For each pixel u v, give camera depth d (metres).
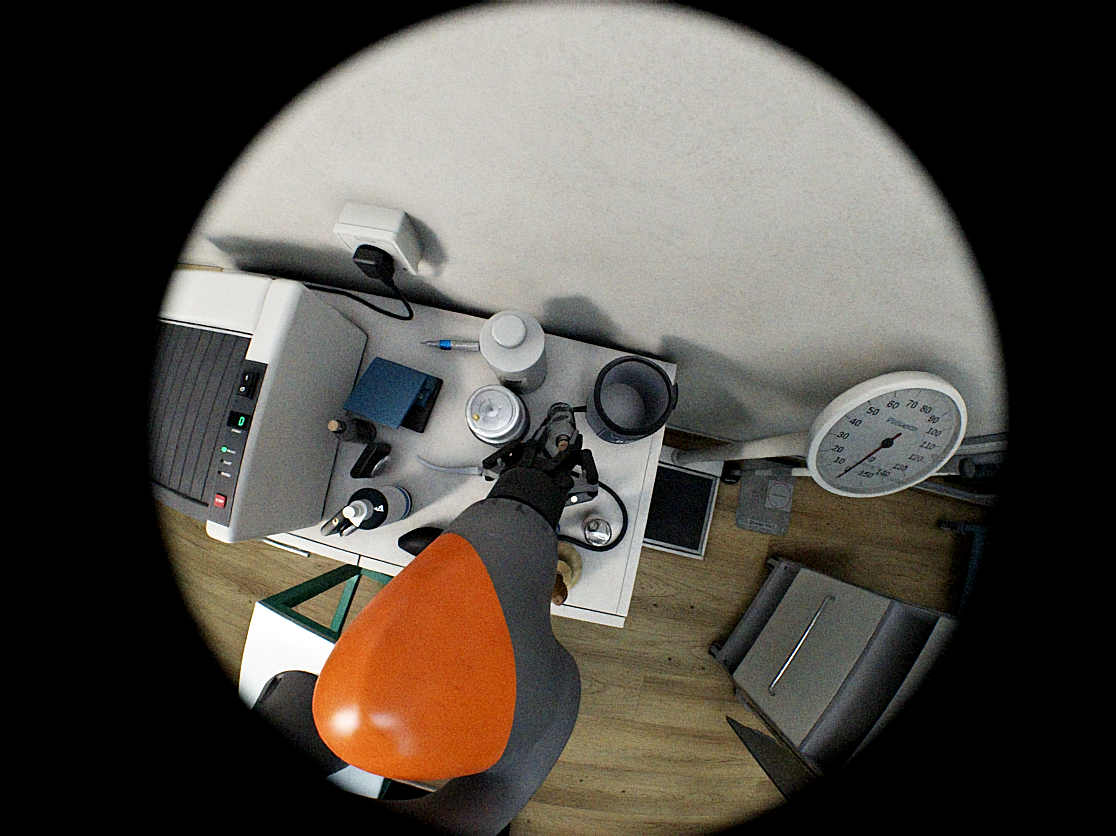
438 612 0.203
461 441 0.619
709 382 0.761
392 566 0.589
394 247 0.411
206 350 0.461
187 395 0.447
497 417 0.508
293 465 0.489
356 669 0.171
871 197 0.243
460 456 0.616
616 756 1.239
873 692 0.735
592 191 0.320
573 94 0.229
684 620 1.317
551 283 0.504
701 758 1.253
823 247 0.313
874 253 0.299
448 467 0.613
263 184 0.376
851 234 0.287
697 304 0.472
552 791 1.208
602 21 0.174
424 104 0.254
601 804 1.210
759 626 1.217
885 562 1.387
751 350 0.566
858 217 0.267
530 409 0.633
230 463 0.396
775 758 0.883
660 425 0.508
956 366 0.430
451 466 0.613
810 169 0.240
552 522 0.342
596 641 1.290
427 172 0.332
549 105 0.241
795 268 0.353
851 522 1.399
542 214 0.366
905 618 0.761
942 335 0.378
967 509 1.441
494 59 0.210
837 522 1.395
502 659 0.201
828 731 0.719
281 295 0.425
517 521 0.292
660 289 0.457
